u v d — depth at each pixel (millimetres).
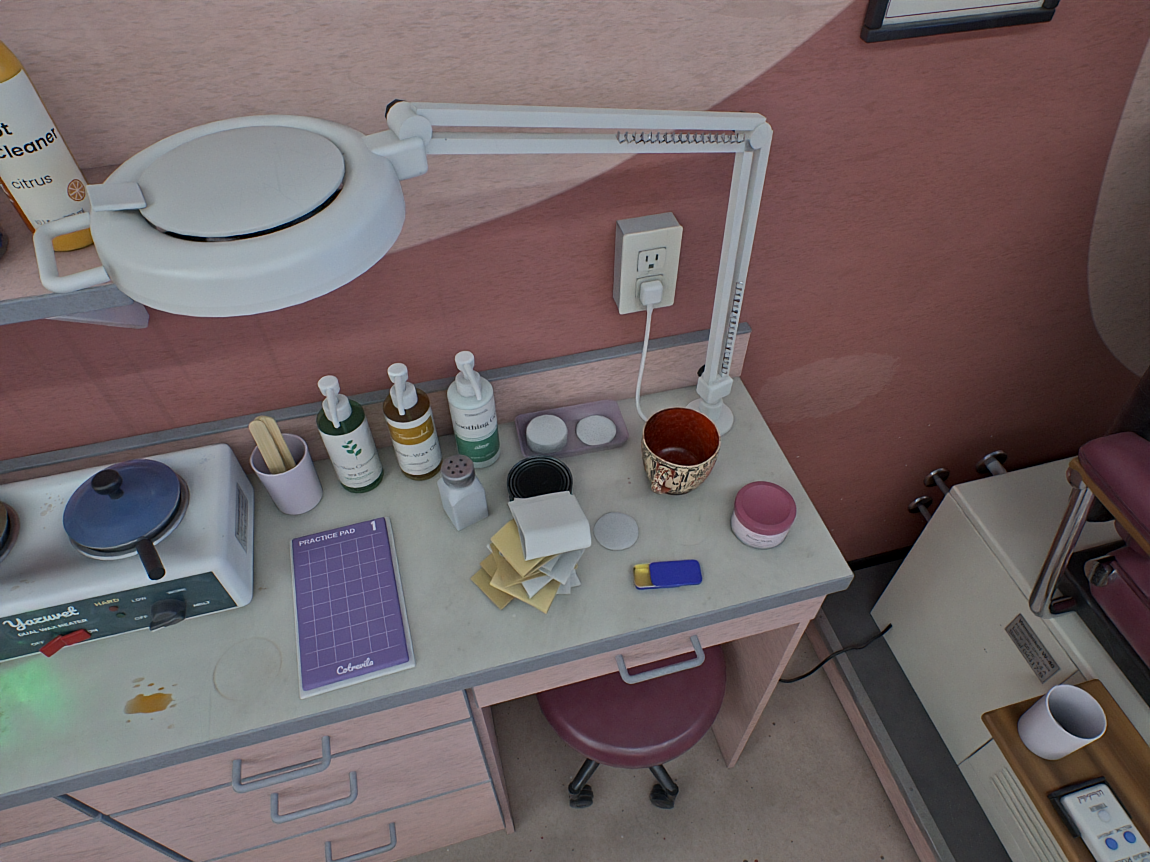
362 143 540
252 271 457
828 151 887
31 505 833
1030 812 1284
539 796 1542
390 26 660
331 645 831
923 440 1460
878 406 1326
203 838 1012
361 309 875
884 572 1764
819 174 908
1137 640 1038
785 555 926
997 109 908
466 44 688
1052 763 999
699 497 983
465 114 560
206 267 453
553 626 863
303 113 694
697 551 929
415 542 935
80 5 589
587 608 878
